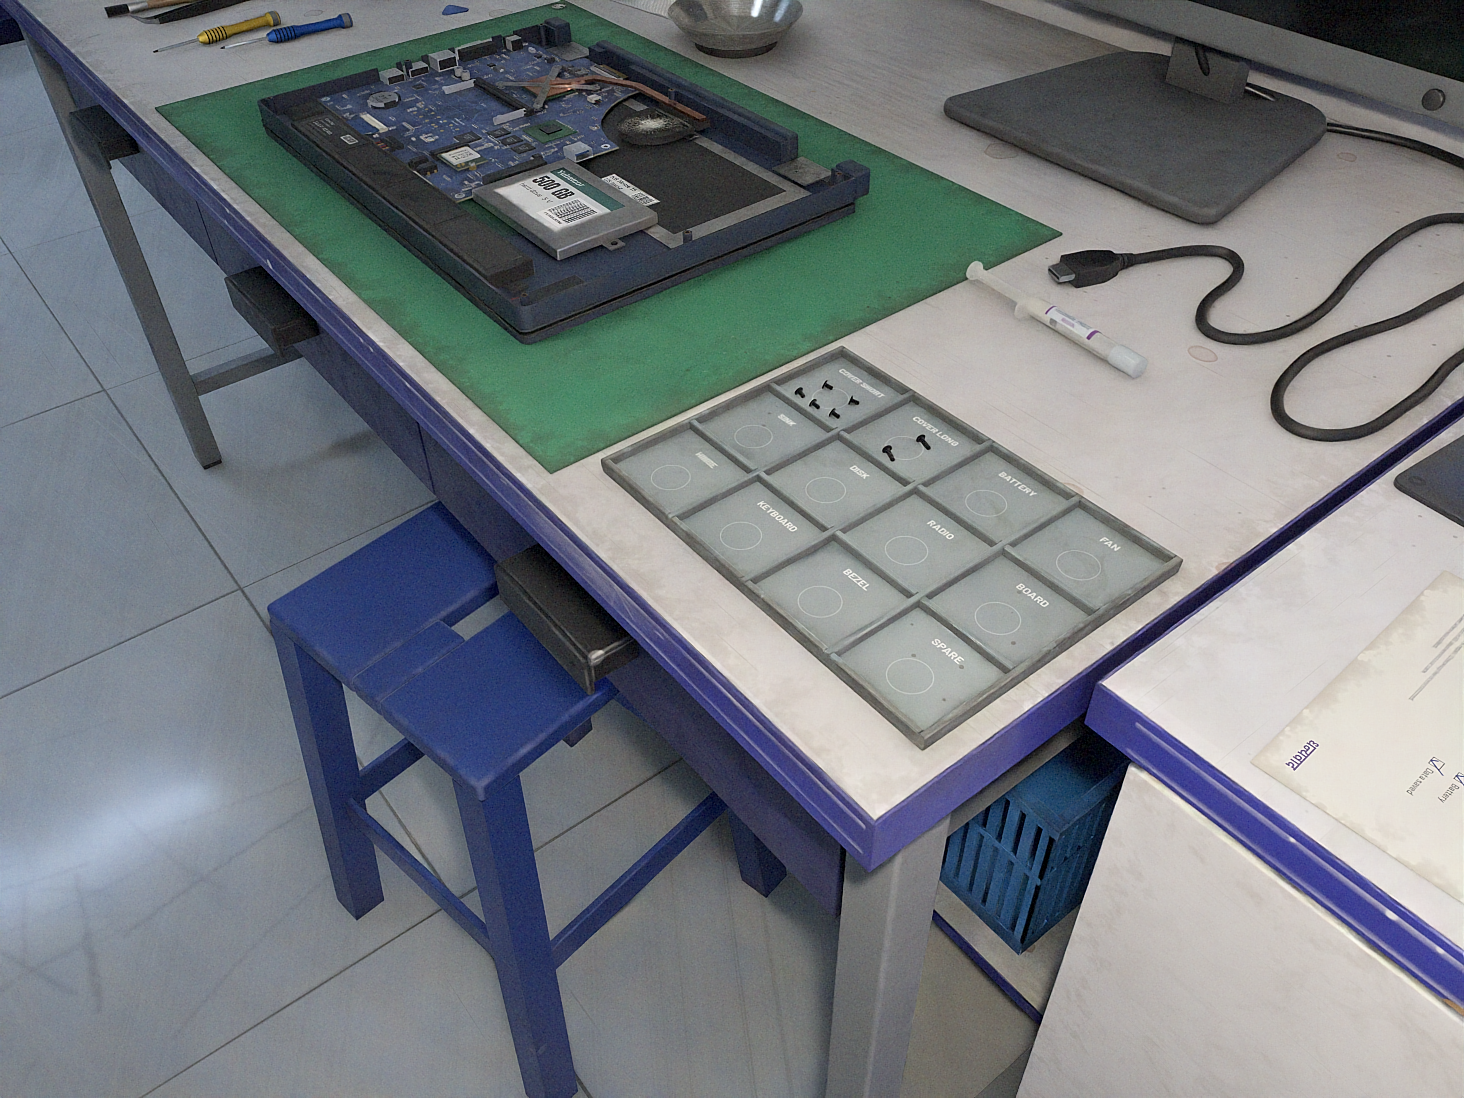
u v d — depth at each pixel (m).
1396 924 0.384
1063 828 0.873
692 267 0.677
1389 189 0.746
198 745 1.405
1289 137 0.771
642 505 0.534
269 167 0.801
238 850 1.296
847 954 0.582
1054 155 0.774
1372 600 0.481
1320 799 0.410
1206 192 0.720
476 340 0.636
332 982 1.180
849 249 0.701
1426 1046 0.398
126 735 1.418
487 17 1.018
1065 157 0.768
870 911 0.538
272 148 0.824
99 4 1.065
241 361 1.748
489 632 0.921
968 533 0.511
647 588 0.496
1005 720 0.440
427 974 1.184
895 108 0.856
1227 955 0.461
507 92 0.853
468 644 0.912
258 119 0.862
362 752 1.391
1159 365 0.608
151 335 1.632
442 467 0.787
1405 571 0.493
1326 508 0.536
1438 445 0.555
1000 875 0.980
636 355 0.622
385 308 0.663
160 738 1.414
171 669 1.495
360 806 1.101
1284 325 0.633
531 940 0.938
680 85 0.829
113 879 1.273
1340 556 0.501
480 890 0.913
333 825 1.117
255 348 2.042
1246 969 0.456
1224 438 0.562
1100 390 0.593
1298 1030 0.447
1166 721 0.438
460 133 0.802
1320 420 0.571
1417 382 0.592
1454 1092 0.397
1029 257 0.693
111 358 2.030
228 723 1.428
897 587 0.486
